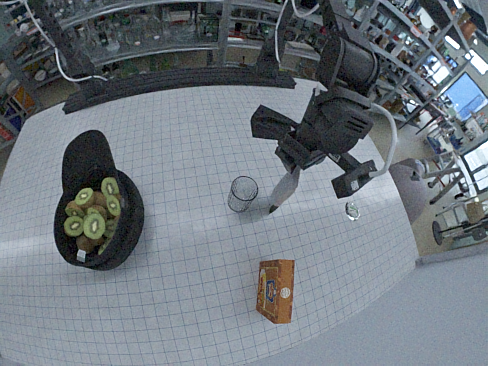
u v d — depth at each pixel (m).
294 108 0.682
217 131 0.578
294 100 0.706
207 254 0.438
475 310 0.105
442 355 0.098
